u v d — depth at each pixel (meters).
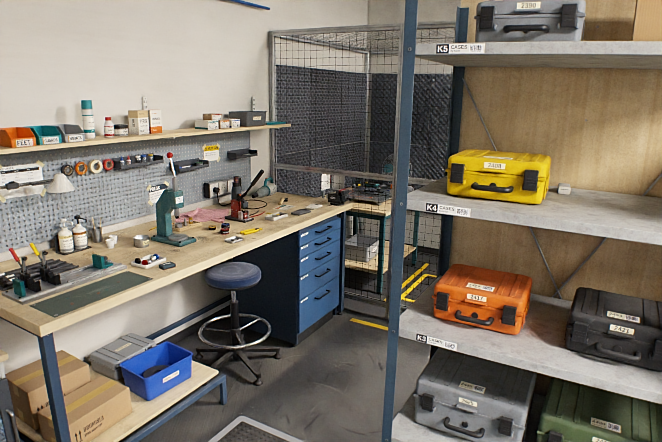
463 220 1.916
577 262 1.733
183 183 3.125
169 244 2.511
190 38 3.026
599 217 1.259
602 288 1.708
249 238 2.654
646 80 1.507
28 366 2.245
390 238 3.546
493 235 1.868
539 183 1.355
